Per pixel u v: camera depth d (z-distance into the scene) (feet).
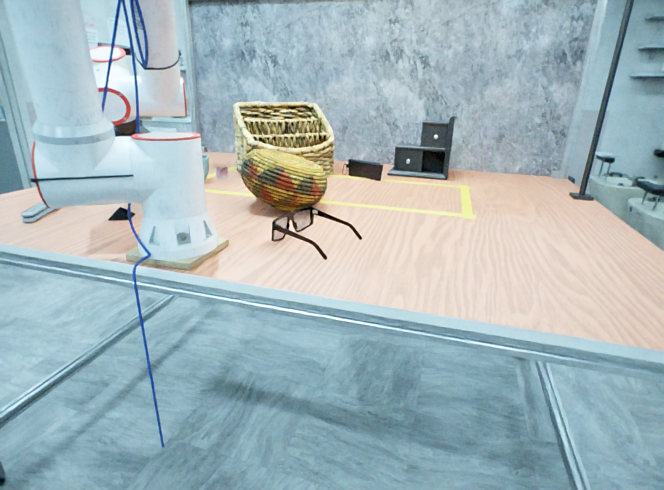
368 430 4.881
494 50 5.134
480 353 6.385
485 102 5.366
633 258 2.722
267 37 5.889
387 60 5.535
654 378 1.807
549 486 4.220
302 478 4.252
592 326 1.898
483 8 5.015
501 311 2.013
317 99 5.990
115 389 5.438
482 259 2.645
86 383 5.534
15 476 4.196
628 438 4.840
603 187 12.388
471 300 2.115
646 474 4.378
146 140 2.200
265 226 3.178
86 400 5.234
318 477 4.268
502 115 5.361
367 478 4.268
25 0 1.711
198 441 4.669
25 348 6.234
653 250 2.876
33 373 5.699
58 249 2.638
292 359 6.145
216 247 2.627
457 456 4.551
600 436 4.860
